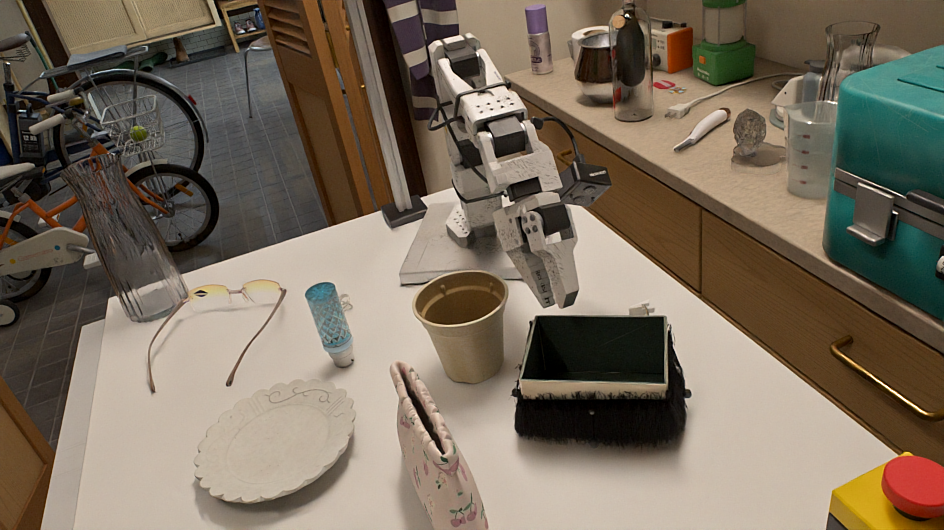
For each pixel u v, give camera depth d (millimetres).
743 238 989
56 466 682
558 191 645
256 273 941
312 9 1320
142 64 6244
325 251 963
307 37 1367
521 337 734
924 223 690
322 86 1416
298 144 3984
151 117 4962
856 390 870
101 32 5840
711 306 1131
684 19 1700
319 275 910
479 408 654
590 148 1362
